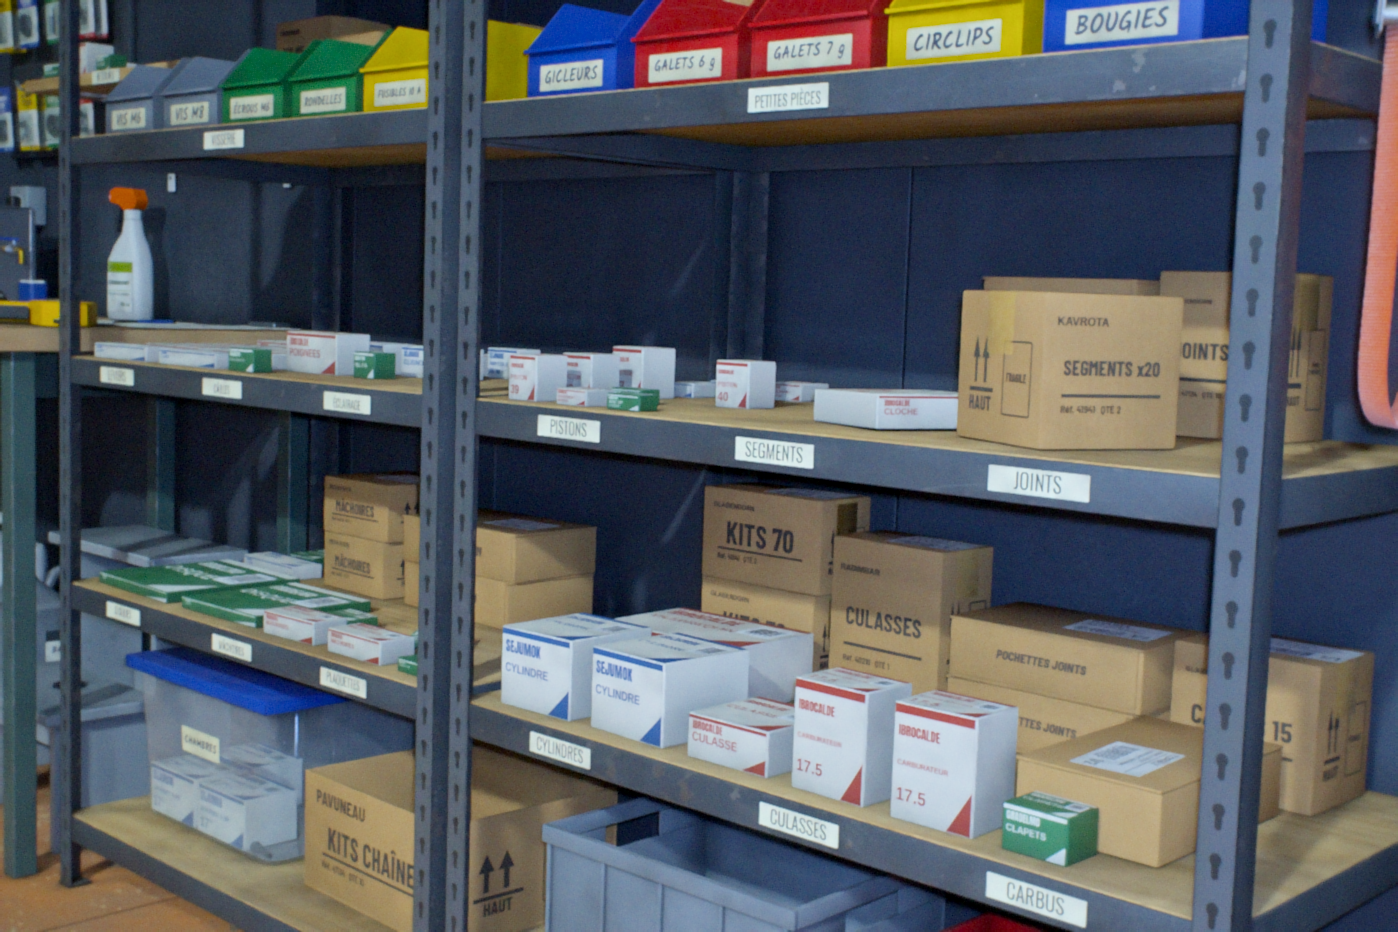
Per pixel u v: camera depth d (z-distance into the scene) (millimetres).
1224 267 1871
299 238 3121
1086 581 2009
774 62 1682
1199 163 1885
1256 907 1397
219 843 2617
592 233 2574
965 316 1614
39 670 3163
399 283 2916
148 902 2687
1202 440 1702
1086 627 1856
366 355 2302
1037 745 1835
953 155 2071
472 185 1947
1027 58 1433
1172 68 1342
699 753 1787
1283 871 1491
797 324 2301
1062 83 1411
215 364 2422
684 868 2251
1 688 3015
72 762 2755
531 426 1899
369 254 2973
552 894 2067
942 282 2133
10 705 2744
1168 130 1872
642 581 2534
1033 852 1503
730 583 2211
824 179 2257
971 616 1899
